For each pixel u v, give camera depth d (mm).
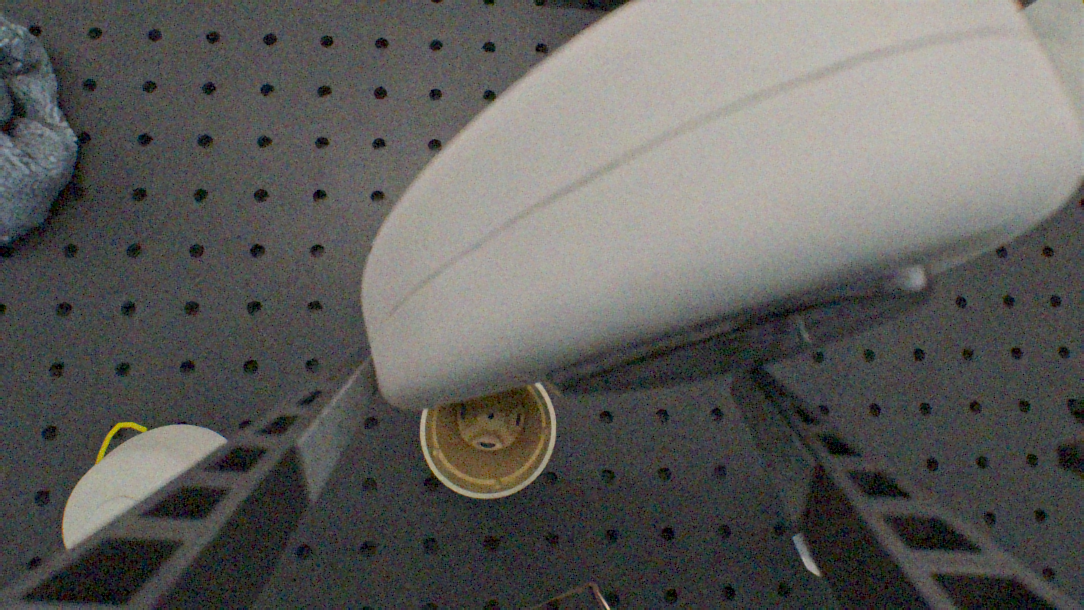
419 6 469
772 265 52
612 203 58
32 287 407
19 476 387
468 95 461
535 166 64
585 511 419
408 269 87
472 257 73
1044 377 470
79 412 397
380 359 109
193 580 70
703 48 54
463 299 75
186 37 446
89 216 418
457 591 402
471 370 79
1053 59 519
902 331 464
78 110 429
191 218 425
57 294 408
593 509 420
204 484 85
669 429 434
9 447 389
